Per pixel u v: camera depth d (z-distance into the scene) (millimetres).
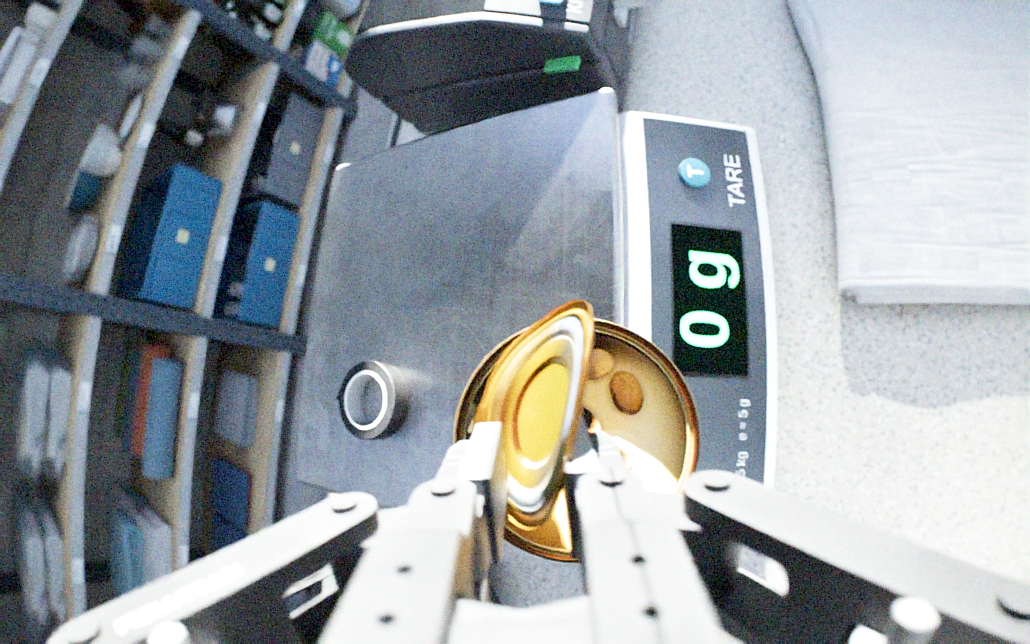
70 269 1190
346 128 2049
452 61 329
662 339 256
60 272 1403
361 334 342
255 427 1821
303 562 64
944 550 200
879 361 244
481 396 160
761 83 306
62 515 1080
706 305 257
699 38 338
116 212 1157
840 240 255
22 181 1217
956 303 219
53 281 1380
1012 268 187
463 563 60
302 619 72
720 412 248
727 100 320
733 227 264
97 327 1138
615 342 157
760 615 60
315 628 70
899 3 233
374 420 323
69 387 1108
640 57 365
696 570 68
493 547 91
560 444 99
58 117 1293
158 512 1469
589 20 269
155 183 1507
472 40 298
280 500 1865
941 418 217
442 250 315
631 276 265
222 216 1505
